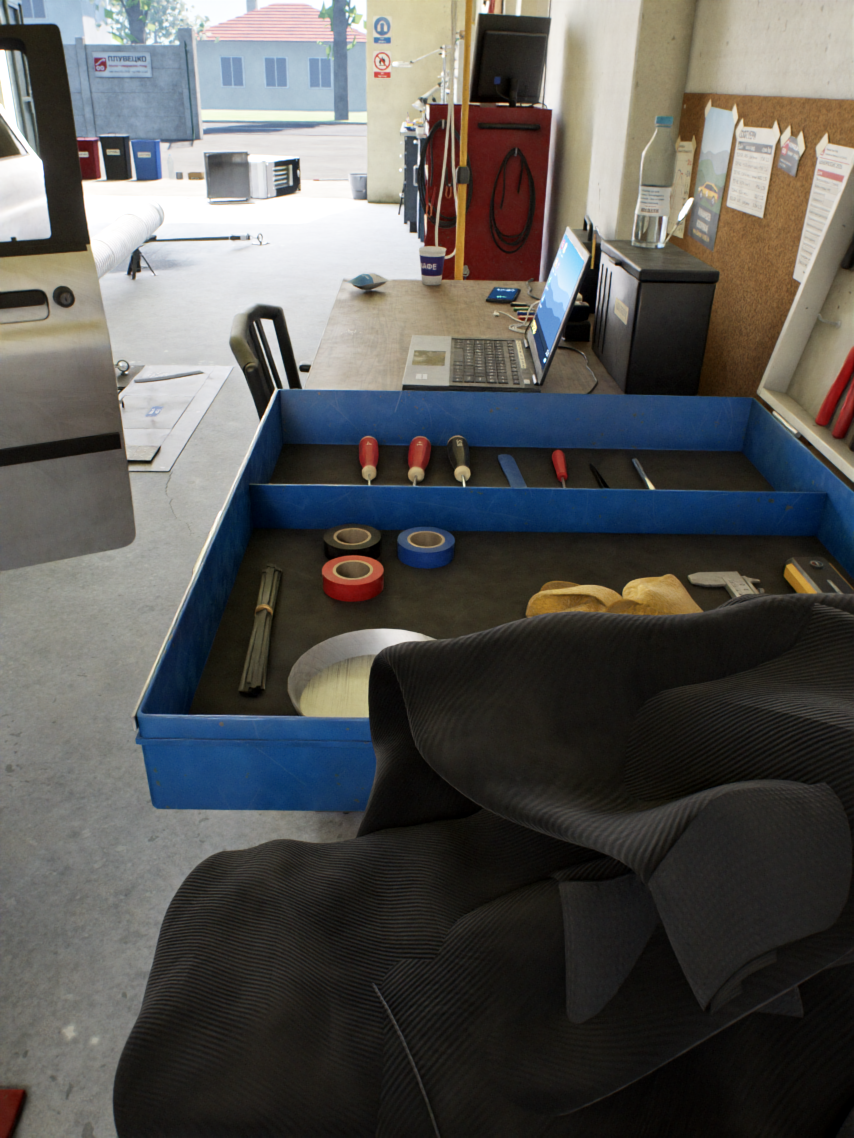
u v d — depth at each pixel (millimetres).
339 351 1818
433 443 1259
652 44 2072
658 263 1541
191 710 725
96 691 2030
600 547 994
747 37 1718
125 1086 343
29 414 1797
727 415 1243
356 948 380
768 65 1617
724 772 394
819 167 1382
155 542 2683
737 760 392
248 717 595
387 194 10135
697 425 1249
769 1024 338
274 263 6747
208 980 364
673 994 323
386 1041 341
